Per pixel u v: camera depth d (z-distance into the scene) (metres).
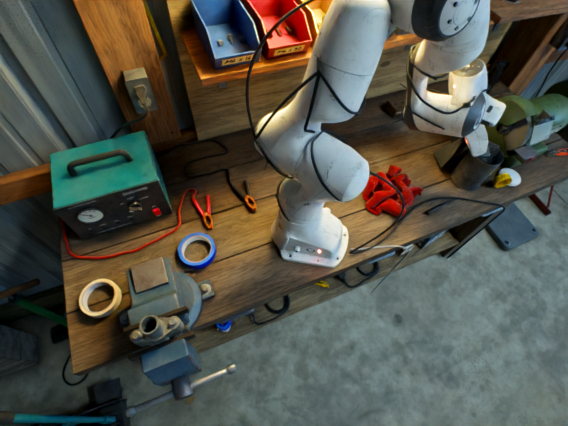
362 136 1.173
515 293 1.856
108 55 0.778
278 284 0.867
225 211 0.973
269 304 1.536
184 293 0.812
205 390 1.505
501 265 1.946
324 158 0.604
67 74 0.812
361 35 0.465
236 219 0.961
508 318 1.776
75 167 0.820
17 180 0.955
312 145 0.602
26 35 0.704
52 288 1.557
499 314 1.785
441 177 1.098
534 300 1.841
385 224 0.986
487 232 2.063
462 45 0.566
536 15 0.954
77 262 0.860
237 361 1.580
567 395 1.584
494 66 1.306
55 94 0.837
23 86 0.804
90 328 0.777
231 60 0.697
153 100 0.873
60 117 0.893
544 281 1.908
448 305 1.795
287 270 0.889
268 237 0.937
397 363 1.621
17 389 1.446
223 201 0.991
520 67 1.328
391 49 1.112
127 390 1.481
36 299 1.525
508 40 1.337
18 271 1.359
